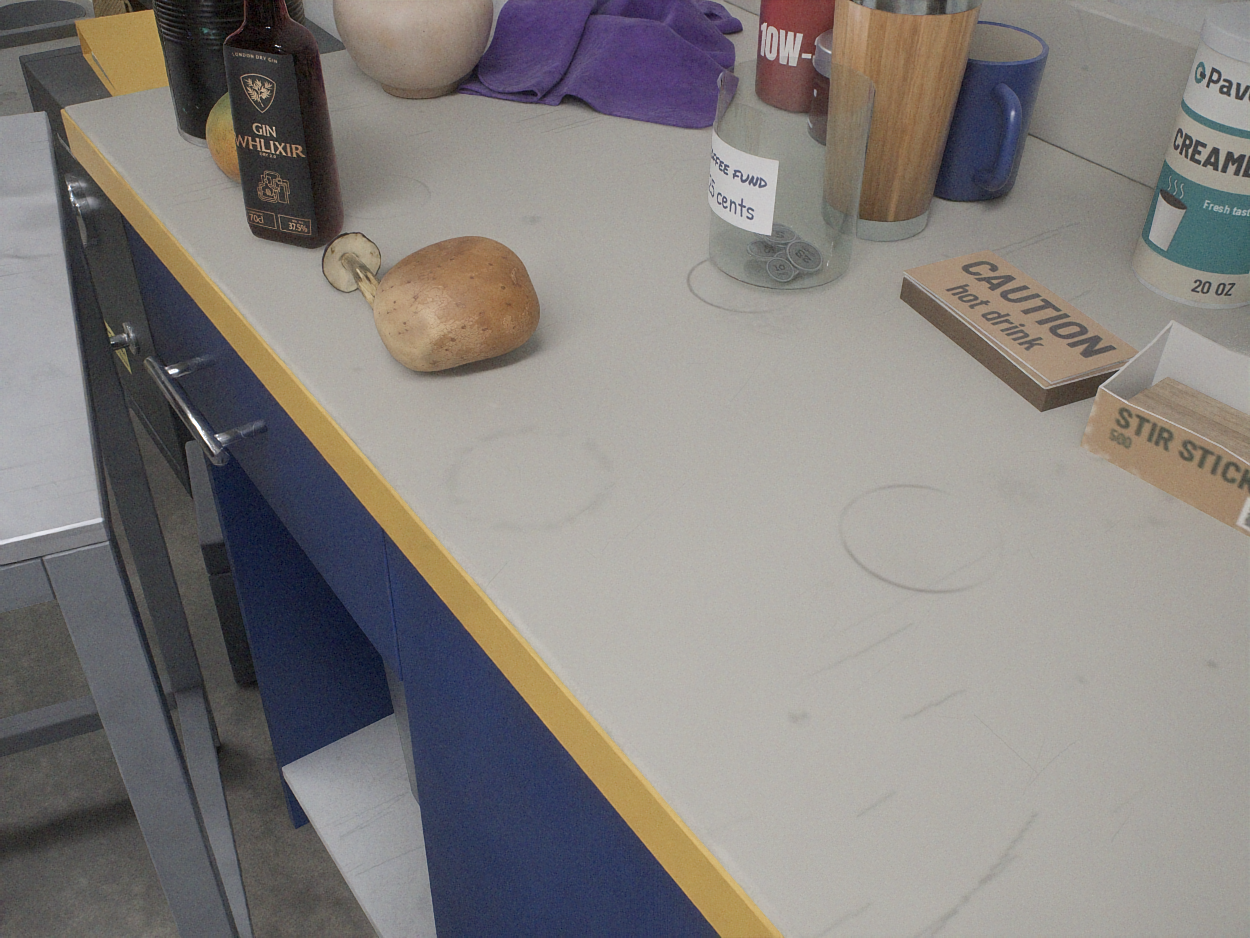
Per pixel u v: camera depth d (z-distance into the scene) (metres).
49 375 0.757
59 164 1.077
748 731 0.468
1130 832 0.436
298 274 0.733
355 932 1.379
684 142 0.893
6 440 0.705
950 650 0.504
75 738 1.584
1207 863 0.427
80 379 0.754
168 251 0.790
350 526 0.745
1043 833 0.435
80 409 0.730
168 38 0.830
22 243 0.886
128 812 1.497
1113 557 0.550
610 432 0.616
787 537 0.556
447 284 0.619
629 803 0.470
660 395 0.642
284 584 1.269
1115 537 0.561
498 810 0.695
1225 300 0.718
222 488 1.162
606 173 0.850
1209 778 0.455
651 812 0.455
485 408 0.630
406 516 0.574
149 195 0.810
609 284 0.731
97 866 1.438
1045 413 0.636
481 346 0.630
